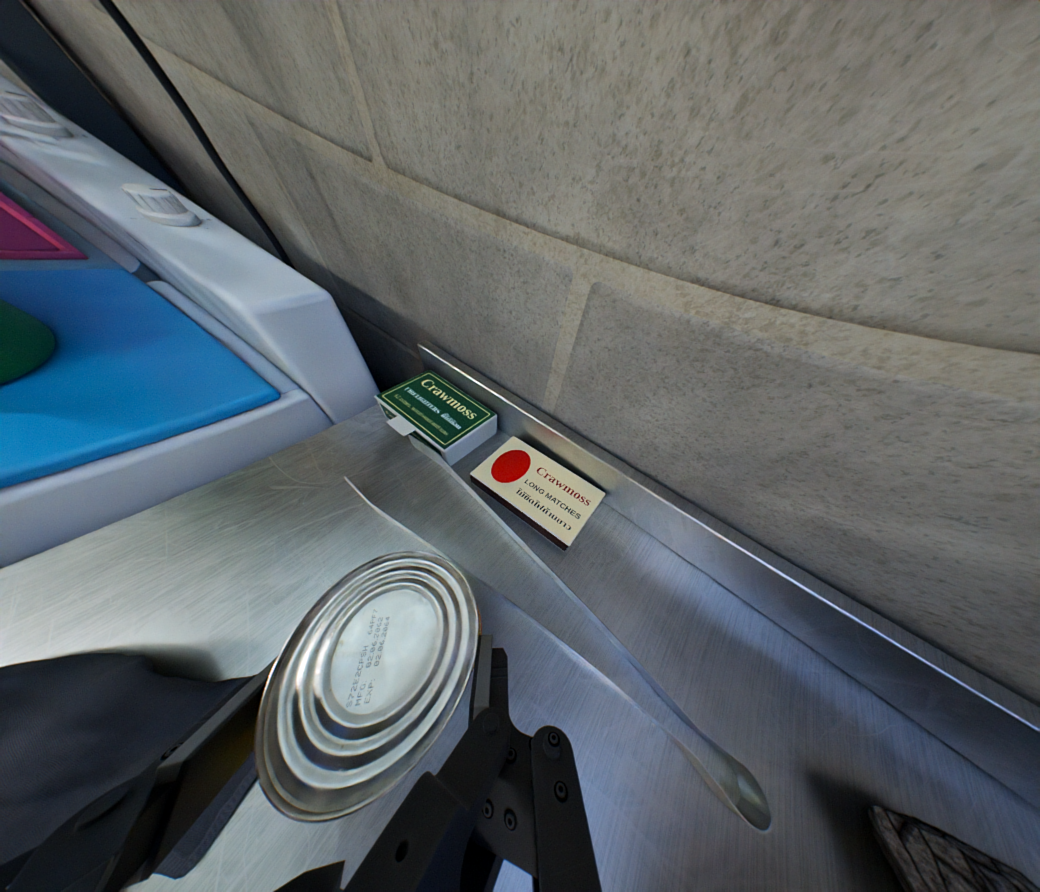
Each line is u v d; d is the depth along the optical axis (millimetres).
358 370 348
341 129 245
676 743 189
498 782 91
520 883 163
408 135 207
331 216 329
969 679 180
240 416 297
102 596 221
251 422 302
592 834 171
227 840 167
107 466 260
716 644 222
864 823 188
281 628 209
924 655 183
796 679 217
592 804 176
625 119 133
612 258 164
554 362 242
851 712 212
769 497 195
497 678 120
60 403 273
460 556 243
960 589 170
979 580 163
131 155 527
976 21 94
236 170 408
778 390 154
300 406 325
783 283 130
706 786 184
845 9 101
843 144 108
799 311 132
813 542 197
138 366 307
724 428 183
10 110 386
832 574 205
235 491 267
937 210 106
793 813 185
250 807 171
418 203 235
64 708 174
